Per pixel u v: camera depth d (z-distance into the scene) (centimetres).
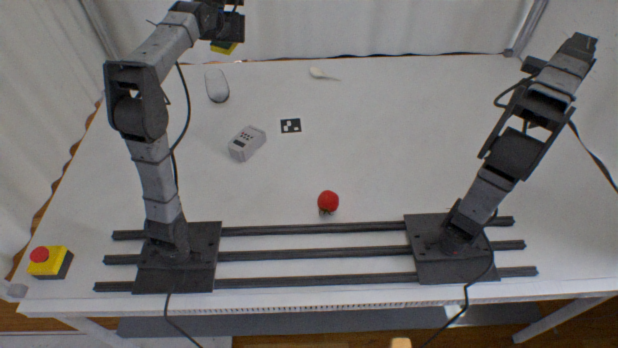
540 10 121.0
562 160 102.2
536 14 122.9
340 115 117.0
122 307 78.2
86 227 91.5
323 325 126.6
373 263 83.3
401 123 113.8
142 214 93.7
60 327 149.3
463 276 77.9
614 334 141.4
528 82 77.1
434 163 102.6
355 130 112.2
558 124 46.4
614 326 143.4
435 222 87.0
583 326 144.0
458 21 128.6
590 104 105.0
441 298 77.8
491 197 61.7
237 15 84.2
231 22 84.7
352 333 145.6
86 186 100.4
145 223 73.1
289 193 97.0
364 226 87.5
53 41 101.5
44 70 97.4
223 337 144.3
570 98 48.8
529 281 79.3
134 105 56.9
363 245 86.4
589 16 101.9
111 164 105.6
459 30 131.8
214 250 82.5
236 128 114.2
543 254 83.4
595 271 80.2
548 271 80.6
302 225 88.1
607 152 99.4
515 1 121.7
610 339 140.3
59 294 80.0
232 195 97.1
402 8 124.2
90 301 79.1
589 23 101.9
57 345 143.1
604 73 99.2
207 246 83.2
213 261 80.7
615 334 141.4
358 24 129.5
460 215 72.6
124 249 87.2
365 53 138.2
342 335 145.2
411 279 78.5
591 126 102.6
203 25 68.3
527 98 50.0
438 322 126.0
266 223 91.1
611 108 95.2
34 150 93.1
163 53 58.6
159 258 81.5
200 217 92.7
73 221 92.8
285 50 137.5
